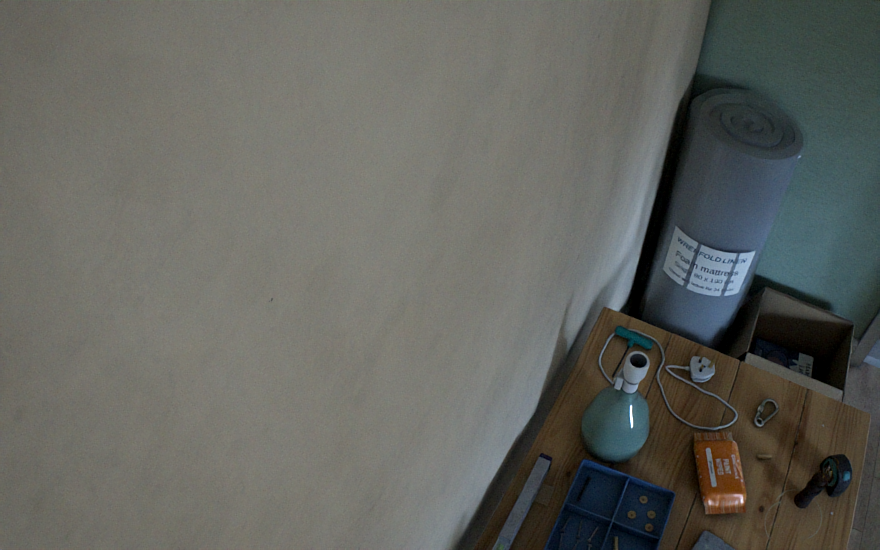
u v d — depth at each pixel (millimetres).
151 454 312
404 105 419
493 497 1275
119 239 250
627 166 1284
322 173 365
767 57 1731
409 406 635
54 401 243
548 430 1297
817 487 1091
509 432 1158
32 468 241
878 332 2096
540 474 1177
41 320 226
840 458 1152
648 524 1151
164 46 234
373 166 413
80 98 209
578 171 915
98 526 289
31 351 225
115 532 303
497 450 1122
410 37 394
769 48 1710
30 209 206
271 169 324
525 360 1048
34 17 180
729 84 1852
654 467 1234
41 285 221
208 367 333
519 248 781
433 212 521
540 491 1208
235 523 411
